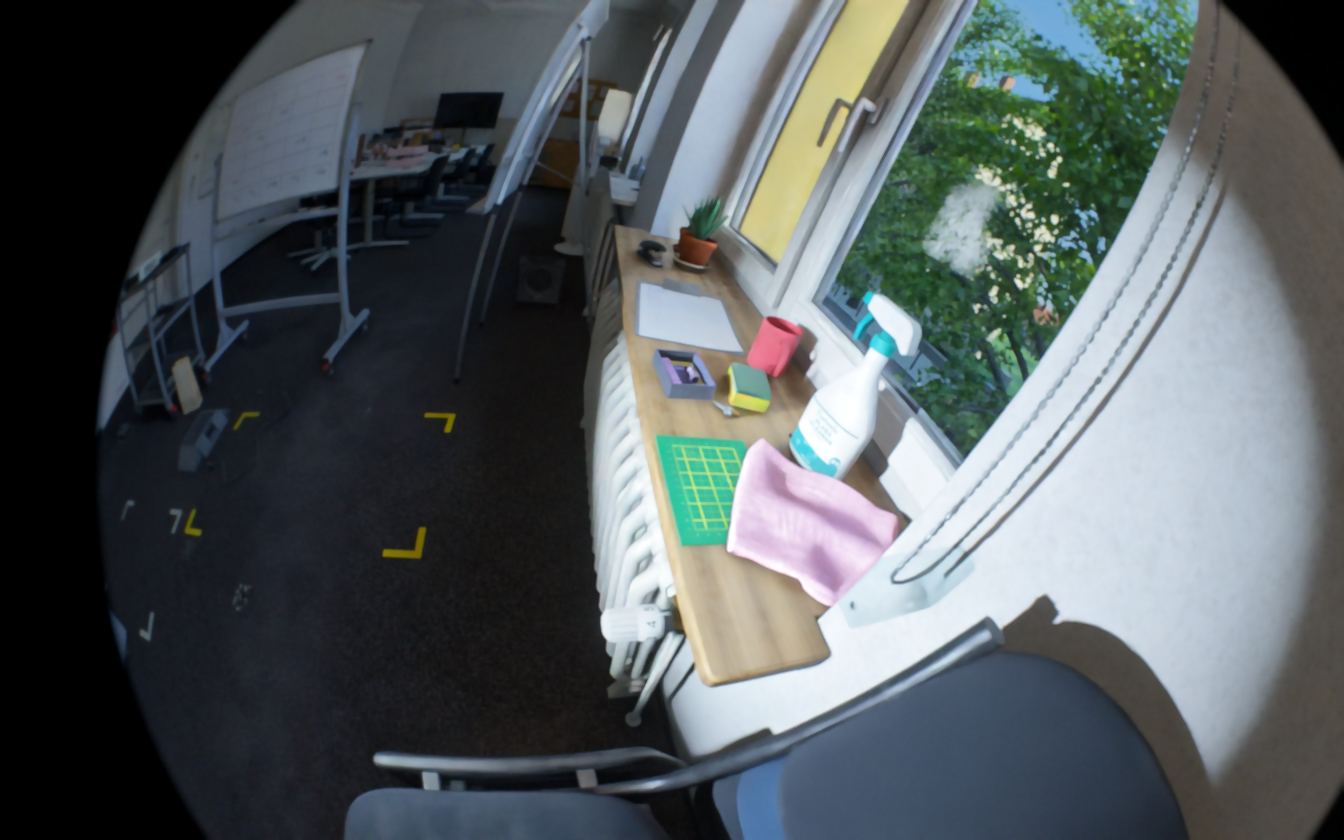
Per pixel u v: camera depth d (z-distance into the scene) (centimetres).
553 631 105.9
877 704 19.7
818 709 42.4
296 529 78.3
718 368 75.5
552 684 94.8
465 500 122.1
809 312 85.1
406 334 166.2
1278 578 8.0
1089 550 19.6
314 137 53.3
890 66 56.9
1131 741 9.7
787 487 56.6
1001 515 25.6
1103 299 18.1
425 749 64.9
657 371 66.4
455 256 250.6
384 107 277.4
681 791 86.6
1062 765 11.3
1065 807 10.3
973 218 50.5
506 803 24.3
